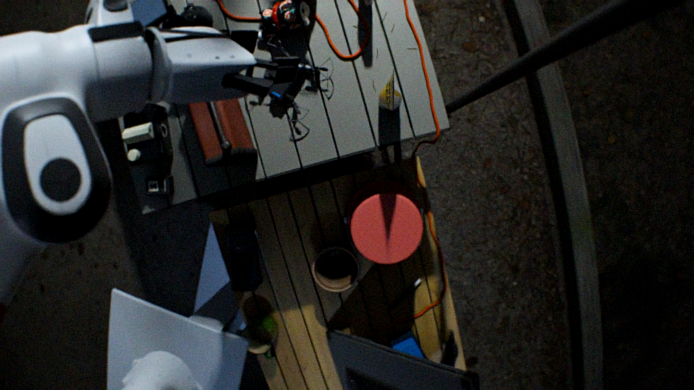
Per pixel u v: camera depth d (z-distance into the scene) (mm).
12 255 286
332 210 990
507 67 373
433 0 1339
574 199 1295
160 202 745
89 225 260
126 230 1518
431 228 975
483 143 1394
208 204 1482
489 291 1459
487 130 1387
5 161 208
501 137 1387
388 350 814
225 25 696
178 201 742
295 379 1056
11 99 211
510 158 1391
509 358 1485
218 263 1496
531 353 1482
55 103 231
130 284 1548
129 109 308
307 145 715
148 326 772
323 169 1440
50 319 1610
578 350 1407
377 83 694
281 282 1021
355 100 699
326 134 710
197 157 729
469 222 1432
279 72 411
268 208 999
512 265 1442
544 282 1442
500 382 1505
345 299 1016
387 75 691
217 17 694
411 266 995
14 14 1432
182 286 1532
